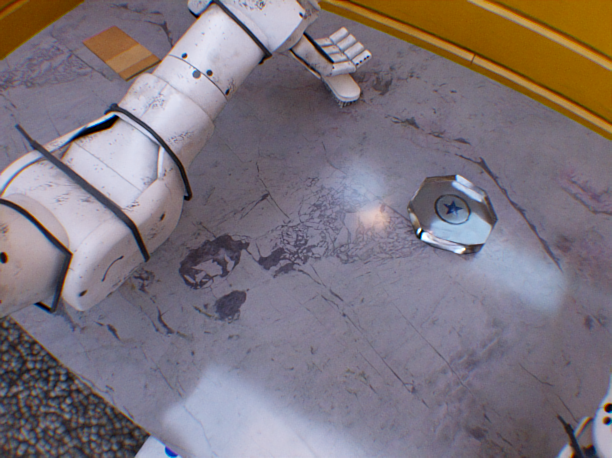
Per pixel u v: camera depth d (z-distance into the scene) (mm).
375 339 565
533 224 670
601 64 781
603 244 657
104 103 763
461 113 790
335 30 901
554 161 744
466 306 594
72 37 869
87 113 749
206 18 429
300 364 545
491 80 848
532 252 643
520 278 620
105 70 811
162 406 508
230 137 730
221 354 546
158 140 407
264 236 637
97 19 904
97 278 369
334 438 499
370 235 646
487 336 572
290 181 689
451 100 807
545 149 758
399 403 524
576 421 511
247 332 563
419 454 492
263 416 509
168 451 776
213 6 431
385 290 602
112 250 366
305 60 624
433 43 974
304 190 681
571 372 546
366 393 529
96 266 356
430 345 564
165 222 436
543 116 804
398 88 814
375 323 577
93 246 350
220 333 560
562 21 770
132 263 419
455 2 873
